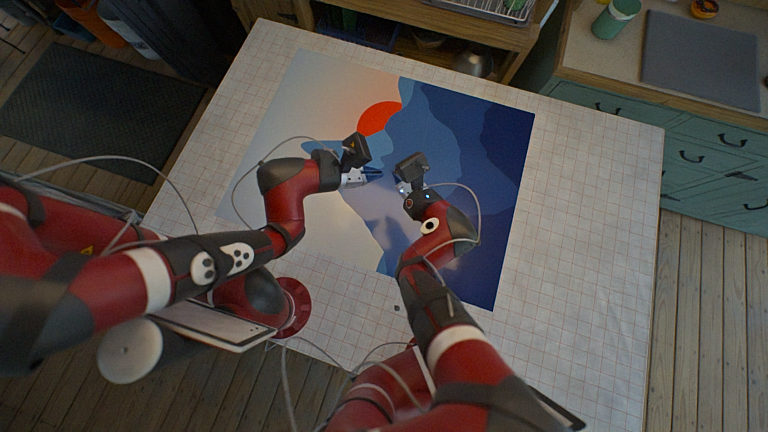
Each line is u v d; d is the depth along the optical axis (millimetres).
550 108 1141
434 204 625
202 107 2105
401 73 1187
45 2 2311
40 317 243
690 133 1220
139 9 1502
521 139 1104
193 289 382
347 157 578
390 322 928
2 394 1610
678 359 1649
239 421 1576
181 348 399
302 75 1185
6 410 1587
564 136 1108
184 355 415
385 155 1087
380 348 907
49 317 247
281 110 1140
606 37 1121
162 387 1616
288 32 1246
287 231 562
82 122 2067
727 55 1108
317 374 1632
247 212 1027
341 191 1048
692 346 1668
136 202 1909
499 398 233
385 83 1174
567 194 1044
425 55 1605
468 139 1104
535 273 969
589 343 910
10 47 2255
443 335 339
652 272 969
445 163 1077
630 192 1046
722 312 1723
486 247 992
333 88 1168
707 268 1787
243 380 1624
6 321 231
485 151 1091
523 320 929
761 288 1755
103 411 1585
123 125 2059
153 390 1619
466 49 1496
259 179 562
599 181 1058
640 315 932
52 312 250
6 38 2282
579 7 1181
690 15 1168
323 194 1045
